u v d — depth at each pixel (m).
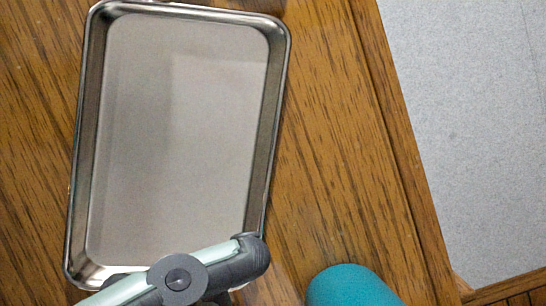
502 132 1.303
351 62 0.431
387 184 0.456
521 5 1.253
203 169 0.422
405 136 0.480
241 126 0.422
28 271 0.411
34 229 0.407
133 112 0.405
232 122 0.420
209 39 0.406
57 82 0.392
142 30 0.396
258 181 0.422
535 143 1.326
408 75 1.231
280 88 0.405
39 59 0.387
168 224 0.425
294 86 0.426
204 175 0.423
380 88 0.468
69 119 0.398
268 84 0.416
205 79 0.411
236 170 0.428
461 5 1.226
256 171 0.425
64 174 0.404
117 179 0.411
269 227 0.442
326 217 0.451
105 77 0.397
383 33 0.460
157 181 0.417
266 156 0.415
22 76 0.386
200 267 0.171
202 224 0.430
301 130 0.433
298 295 0.458
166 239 0.427
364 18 0.454
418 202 0.494
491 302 1.381
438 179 1.292
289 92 0.426
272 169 0.415
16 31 0.381
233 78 0.415
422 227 0.499
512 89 1.288
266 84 0.418
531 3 1.259
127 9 0.382
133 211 0.418
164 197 0.420
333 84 0.432
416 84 1.239
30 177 0.400
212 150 0.421
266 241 0.444
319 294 0.427
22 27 0.381
